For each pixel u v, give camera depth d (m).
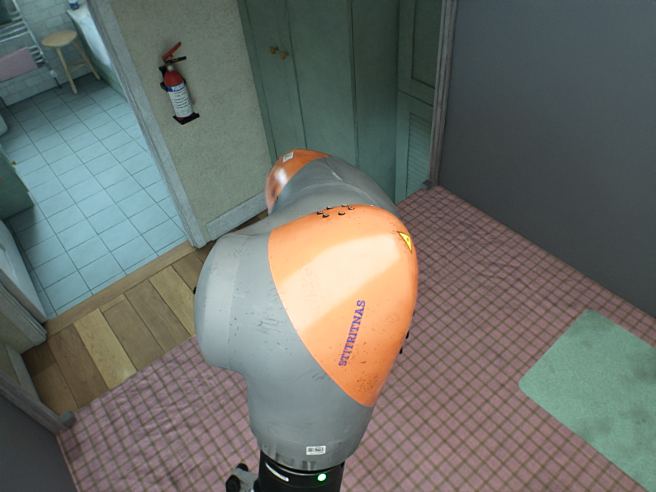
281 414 0.341
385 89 1.886
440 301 1.400
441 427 1.153
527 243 1.519
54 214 3.067
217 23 2.092
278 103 2.291
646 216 1.161
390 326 0.310
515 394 1.192
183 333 2.357
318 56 1.831
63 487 1.056
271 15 1.918
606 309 1.331
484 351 1.279
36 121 3.891
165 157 2.275
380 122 1.978
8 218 3.081
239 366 0.330
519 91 1.265
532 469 1.071
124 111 3.866
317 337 0.299
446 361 1.269
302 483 0.380
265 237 0.339
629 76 1.024
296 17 1.807
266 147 2.666
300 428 0.341
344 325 0.298
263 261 0.315
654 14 0.925
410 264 0.312
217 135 2.413
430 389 1.221
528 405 1.170
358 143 1.960
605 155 1.165
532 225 1.479
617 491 1.024
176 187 2.408
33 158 3.527
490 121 1.397
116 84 4.012
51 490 0.984
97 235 2.893
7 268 2.364
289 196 0.575
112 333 2.393
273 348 0.305
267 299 0.304
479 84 1.358
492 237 1.549
